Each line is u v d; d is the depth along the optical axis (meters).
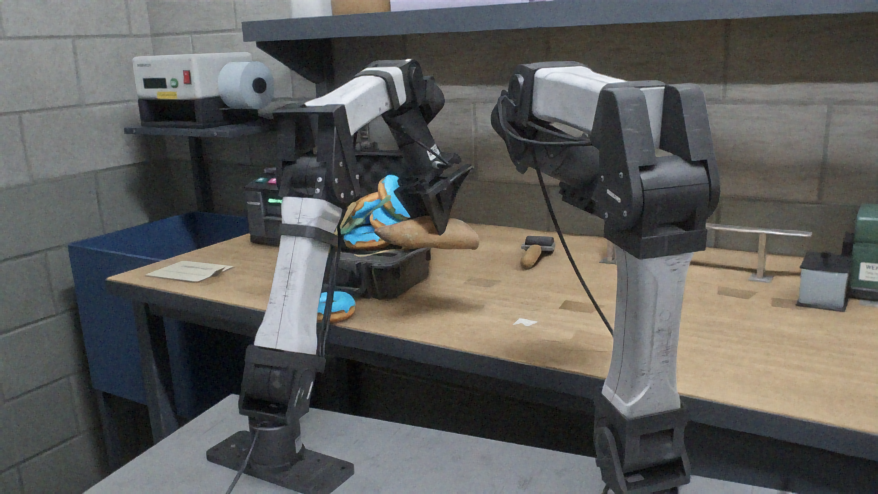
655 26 1.643
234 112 2.152
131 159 2.469
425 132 1.200
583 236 1.825
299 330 0.943
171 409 1.745
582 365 1.113
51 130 2.230
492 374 1.168
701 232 0.684
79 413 2.404
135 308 1.671
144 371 1.712
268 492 0.915
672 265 0.691
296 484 0.911
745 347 1.152
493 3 1.529
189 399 2.003
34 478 2.297
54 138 2.240
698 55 1.612
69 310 2.338
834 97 1.499
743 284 1.436
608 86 0.697
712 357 1.122
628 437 0.735
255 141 2.353
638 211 0.657
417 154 1.203
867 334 1.181
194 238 2.501
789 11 1.235
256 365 0.943
